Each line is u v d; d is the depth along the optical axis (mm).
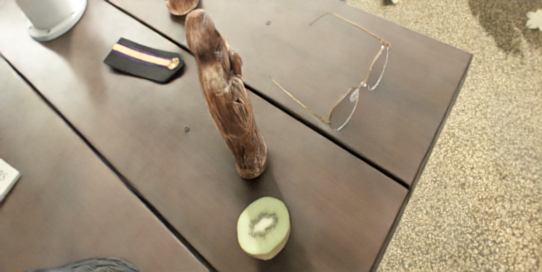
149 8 662
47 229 471
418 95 457
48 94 602
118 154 509
